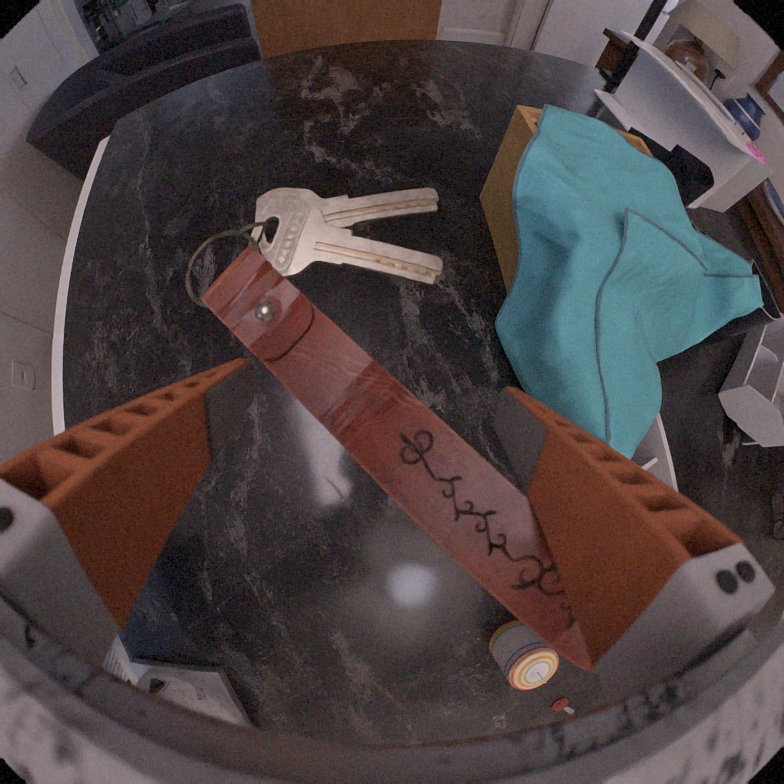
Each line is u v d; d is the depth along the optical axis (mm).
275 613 304
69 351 330
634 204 221
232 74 404
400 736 284
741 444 346
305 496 322
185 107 390
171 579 303
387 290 350
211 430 72
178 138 378
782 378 284
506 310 319
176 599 300
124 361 332
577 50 1243
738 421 328
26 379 757
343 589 311
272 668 294
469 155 381
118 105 565
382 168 372
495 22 1181
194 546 310
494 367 344
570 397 248
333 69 405
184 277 346
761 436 287
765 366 314
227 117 384
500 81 414
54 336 335
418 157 377
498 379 342
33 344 812
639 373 249
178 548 308
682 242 211
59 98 470
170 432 56
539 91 416
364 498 324
